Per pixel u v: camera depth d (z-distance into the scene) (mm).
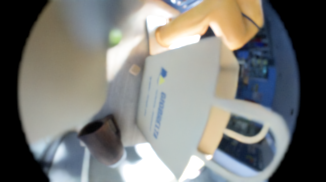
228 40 176
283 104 1070
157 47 356
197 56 140
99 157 194
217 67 108
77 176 208
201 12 154
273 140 1016
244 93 3620
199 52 136
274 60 960
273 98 2145
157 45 354
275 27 1387
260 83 2851
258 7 79
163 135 199
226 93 219
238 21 120
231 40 169
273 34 1931
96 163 465
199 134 121
